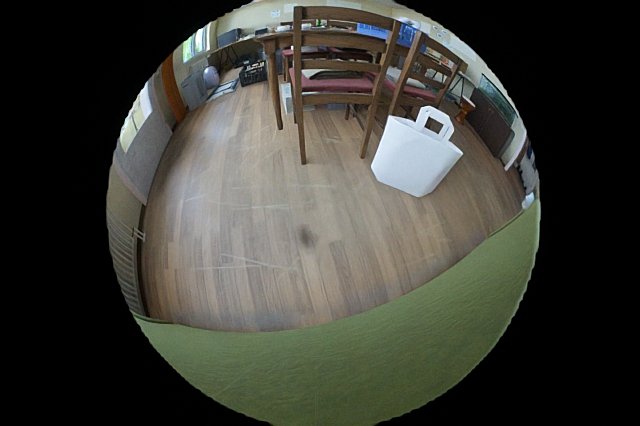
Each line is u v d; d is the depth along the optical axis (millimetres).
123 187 445
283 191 899
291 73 689
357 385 103
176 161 1015
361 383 106
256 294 667
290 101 1115
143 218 760
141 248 654
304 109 1218
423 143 608
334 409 59
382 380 99
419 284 701
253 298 657
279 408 57
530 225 129
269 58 596
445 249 779
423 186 818
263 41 472
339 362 184
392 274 728
